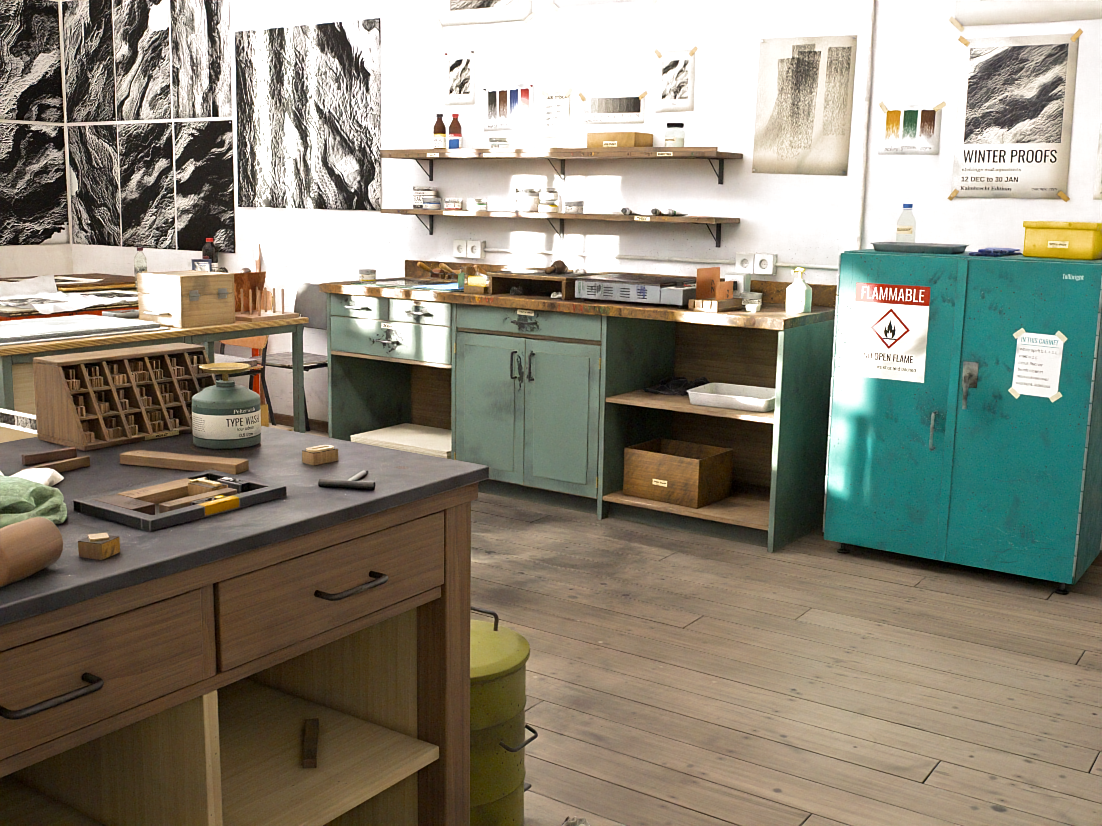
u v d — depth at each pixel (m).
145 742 1.603
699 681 3.327
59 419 2.006
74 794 1.724
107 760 1.662
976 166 4.506
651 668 3.414
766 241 5.038
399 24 5.994
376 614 1.779
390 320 5.481
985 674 3.404
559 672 3.373
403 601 1.828
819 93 4.816
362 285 5.563
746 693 3.251
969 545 4.205
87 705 1.364
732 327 5.152
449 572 1.898
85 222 7.672
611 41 5.325
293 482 1.787
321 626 1.672
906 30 4.588
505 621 3.771
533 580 4.176
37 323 3.797
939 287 4.140
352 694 2.066
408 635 1.970
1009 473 4.092
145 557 1.410
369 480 1.808
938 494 4.243
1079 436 3.945
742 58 4.985
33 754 1.321
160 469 1.854
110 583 1.346
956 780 2.775
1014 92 4.395
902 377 4.258
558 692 3.238
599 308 4.788
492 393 5.197
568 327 4.929
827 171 4.840
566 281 4.949
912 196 4.664
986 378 4.092
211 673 1.524
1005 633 3.733
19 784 1.796
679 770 2.806
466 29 5.764
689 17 5.095
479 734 2.227
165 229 7.228
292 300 6.698
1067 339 3.925
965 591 4.131
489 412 5.221
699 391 4.839
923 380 4.217
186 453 1.969
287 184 6.584
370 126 6.191
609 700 3.192
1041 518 4.051
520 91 5.635
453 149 5.593
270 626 1.590
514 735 2.293
